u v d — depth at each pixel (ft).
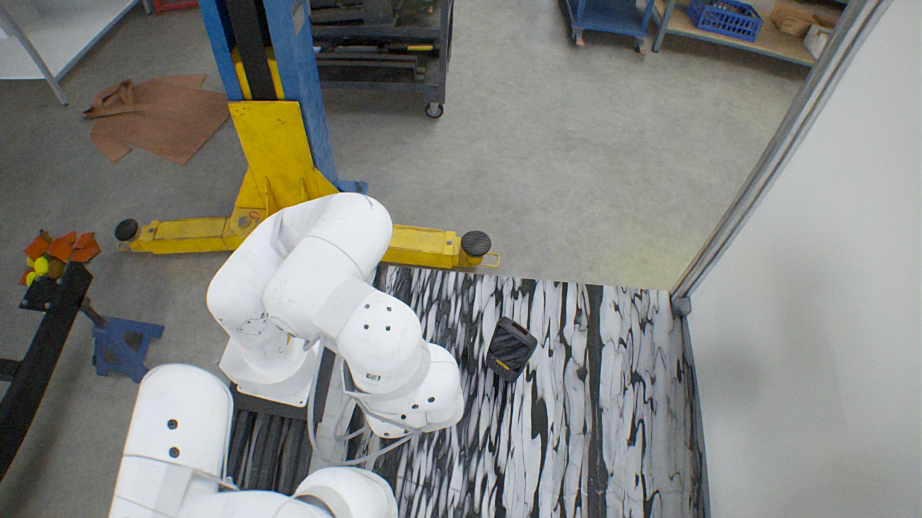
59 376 5.280
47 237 6.337
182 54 9.695
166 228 6.257
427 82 8.072
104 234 6.690
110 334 5.011
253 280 1.963
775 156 2.067
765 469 1.974
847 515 1.387
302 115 5.224
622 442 2.639
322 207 1.750
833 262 1.713
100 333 4.949
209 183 7.396
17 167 7.501
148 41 10.121
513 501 2.430
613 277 6.760
